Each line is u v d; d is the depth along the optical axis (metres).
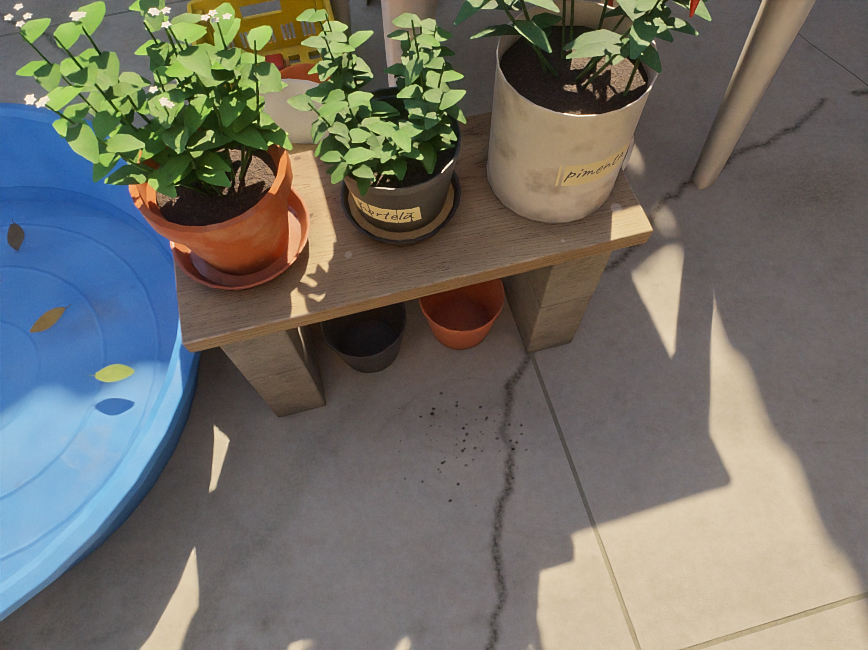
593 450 1.090
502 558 1.018
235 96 0.587
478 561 1.017
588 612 0.981
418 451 1.096
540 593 0.995
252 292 0.768
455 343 1.131
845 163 1.343
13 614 0.997
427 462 1.087
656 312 1.202
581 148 0.675
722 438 1.095
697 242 1.266
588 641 0.964
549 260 0.794
